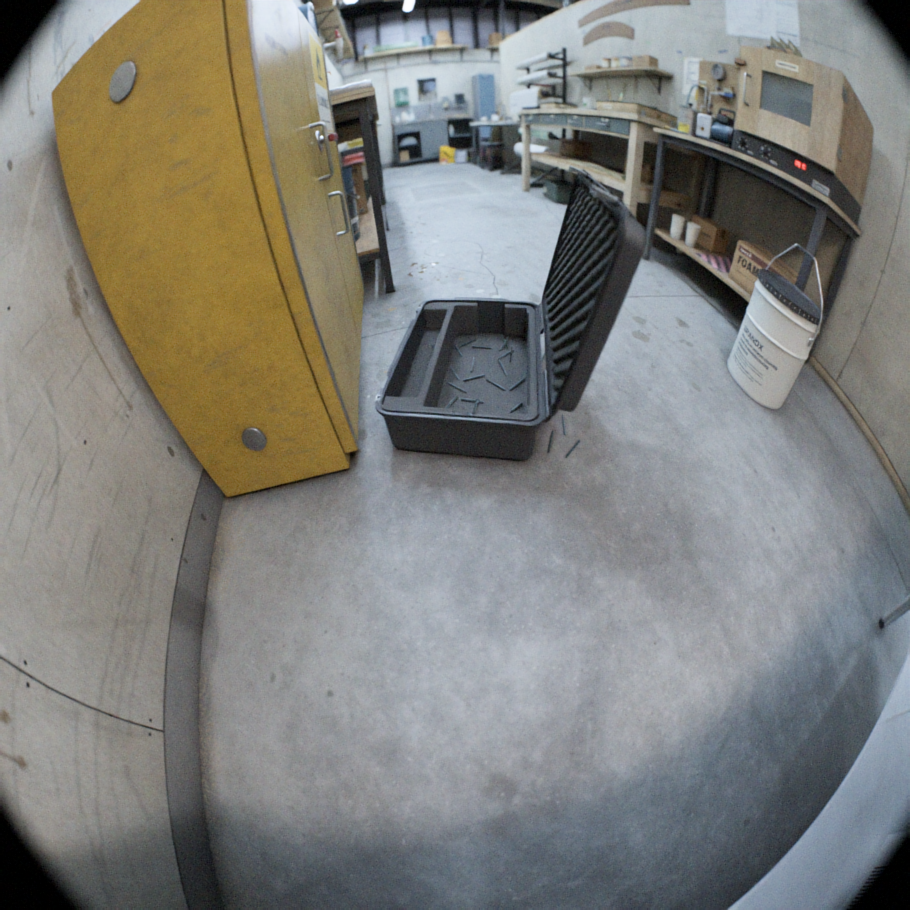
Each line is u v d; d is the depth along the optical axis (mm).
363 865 321
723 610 561
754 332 877
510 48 3173
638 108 1211
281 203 411
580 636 591
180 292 432
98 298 355
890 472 608
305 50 468
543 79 2487
